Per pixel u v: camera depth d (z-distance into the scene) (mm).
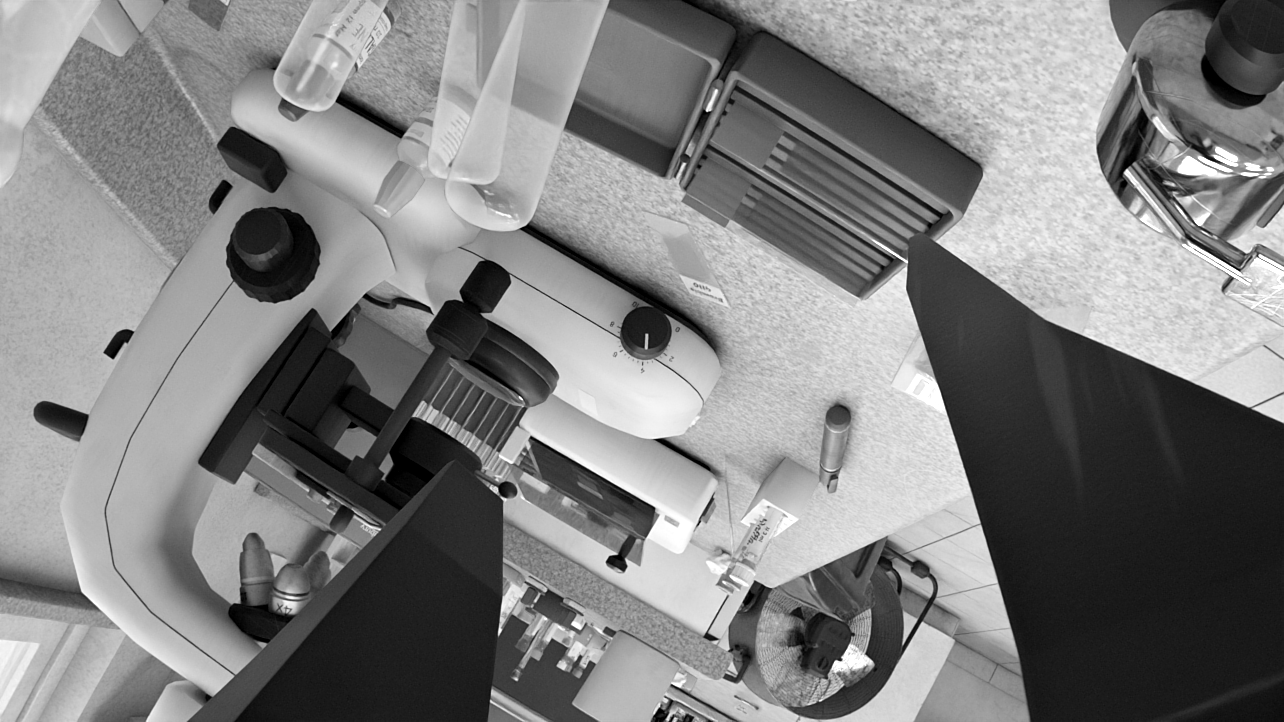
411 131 490
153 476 582
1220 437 54
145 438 586
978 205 354
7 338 715
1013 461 65
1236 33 178
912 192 342
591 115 422
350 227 622
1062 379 71
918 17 287
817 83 330
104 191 716
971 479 67
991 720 4986
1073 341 74
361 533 1096
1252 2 180
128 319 869
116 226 783
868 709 4392
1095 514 56
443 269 610
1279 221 269
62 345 791
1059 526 57
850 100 330
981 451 69
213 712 110
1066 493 59
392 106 562
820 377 583
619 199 516
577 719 2199
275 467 547
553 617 1436
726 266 519
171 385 594
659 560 1357
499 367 622
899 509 721
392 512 534
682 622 1338
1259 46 176
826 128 328
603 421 702
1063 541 55
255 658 119
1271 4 179
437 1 429
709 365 609
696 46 327
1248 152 187
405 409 552
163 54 687
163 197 789
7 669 1072
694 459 915
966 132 322
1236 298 205
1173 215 202
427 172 572
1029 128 303
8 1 253
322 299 634
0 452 772
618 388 607
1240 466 51
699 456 895
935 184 328
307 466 535
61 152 659
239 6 545
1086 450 61
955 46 289
